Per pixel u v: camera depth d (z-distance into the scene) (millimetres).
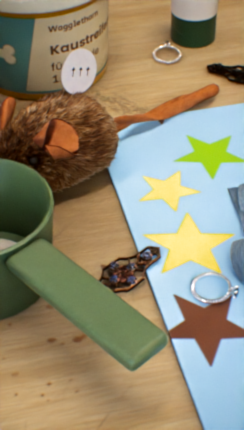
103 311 327
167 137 485
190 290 390
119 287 399
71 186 446
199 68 547
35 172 390
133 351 312
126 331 319
